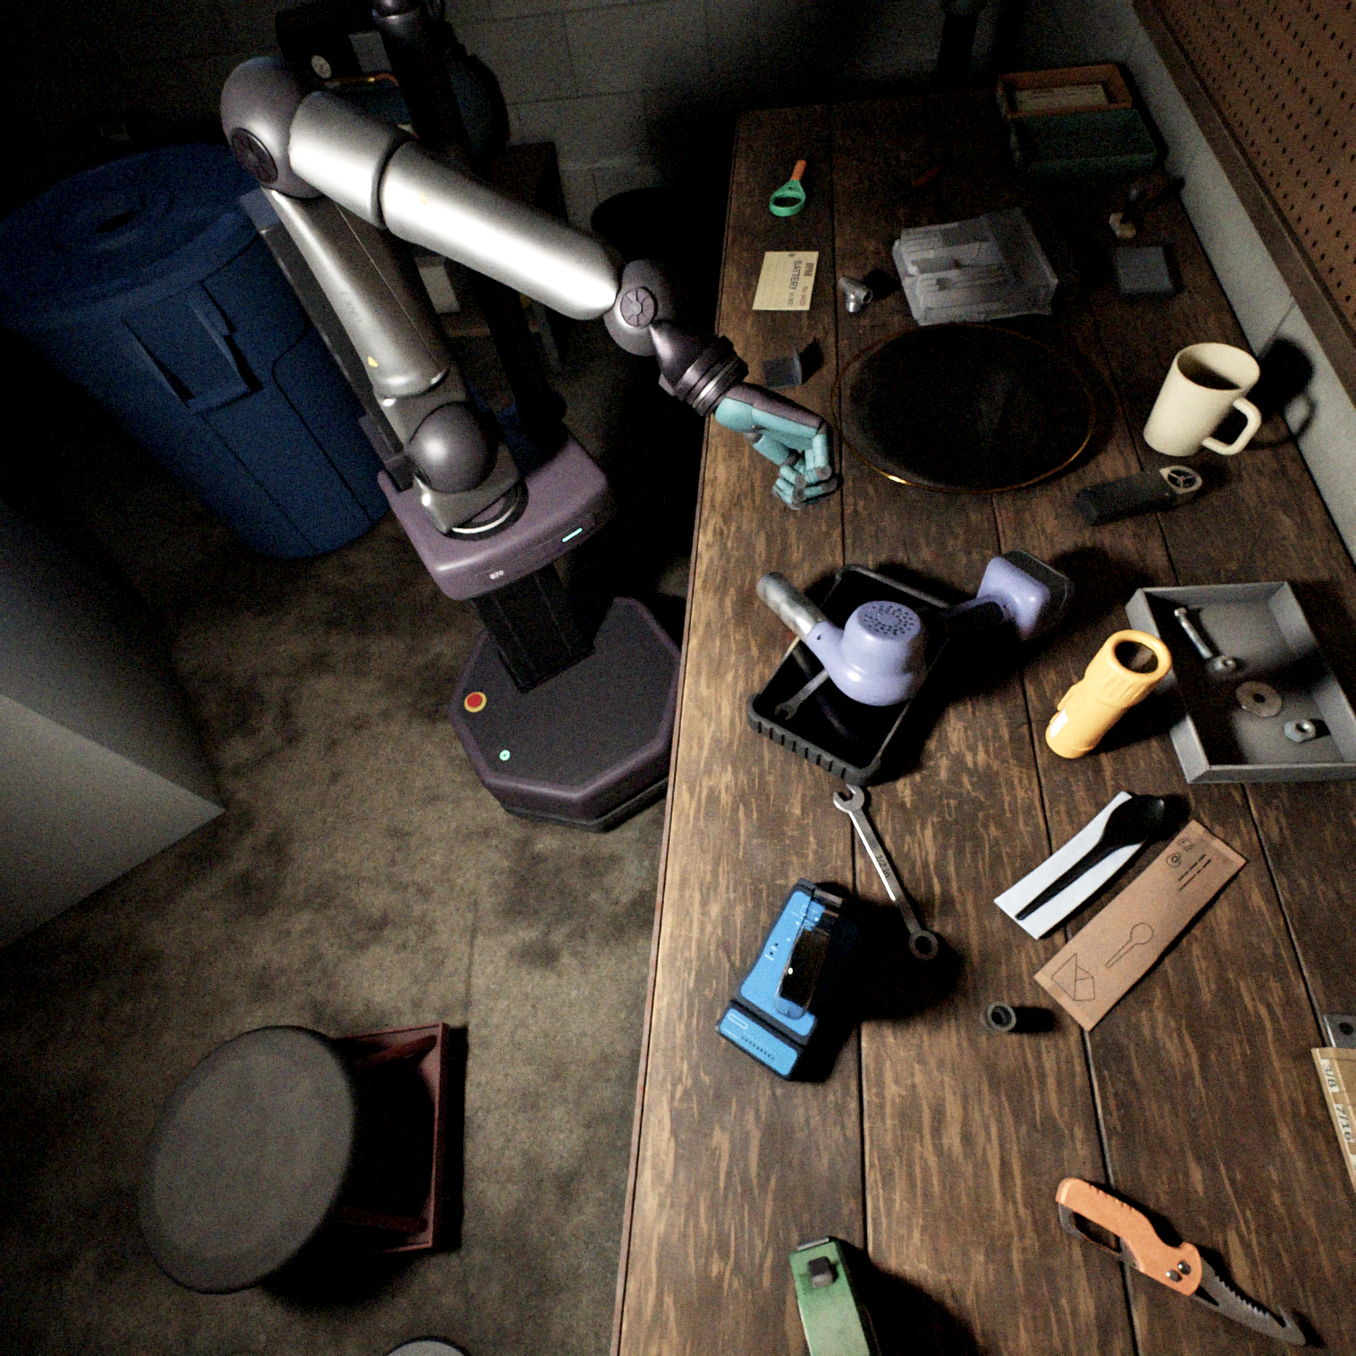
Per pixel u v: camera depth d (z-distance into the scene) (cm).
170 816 169.9
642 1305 52.5
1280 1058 55.3
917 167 124.7
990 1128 55.3
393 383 79.2
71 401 278.3
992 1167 54.1
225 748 189.0
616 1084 139.2
